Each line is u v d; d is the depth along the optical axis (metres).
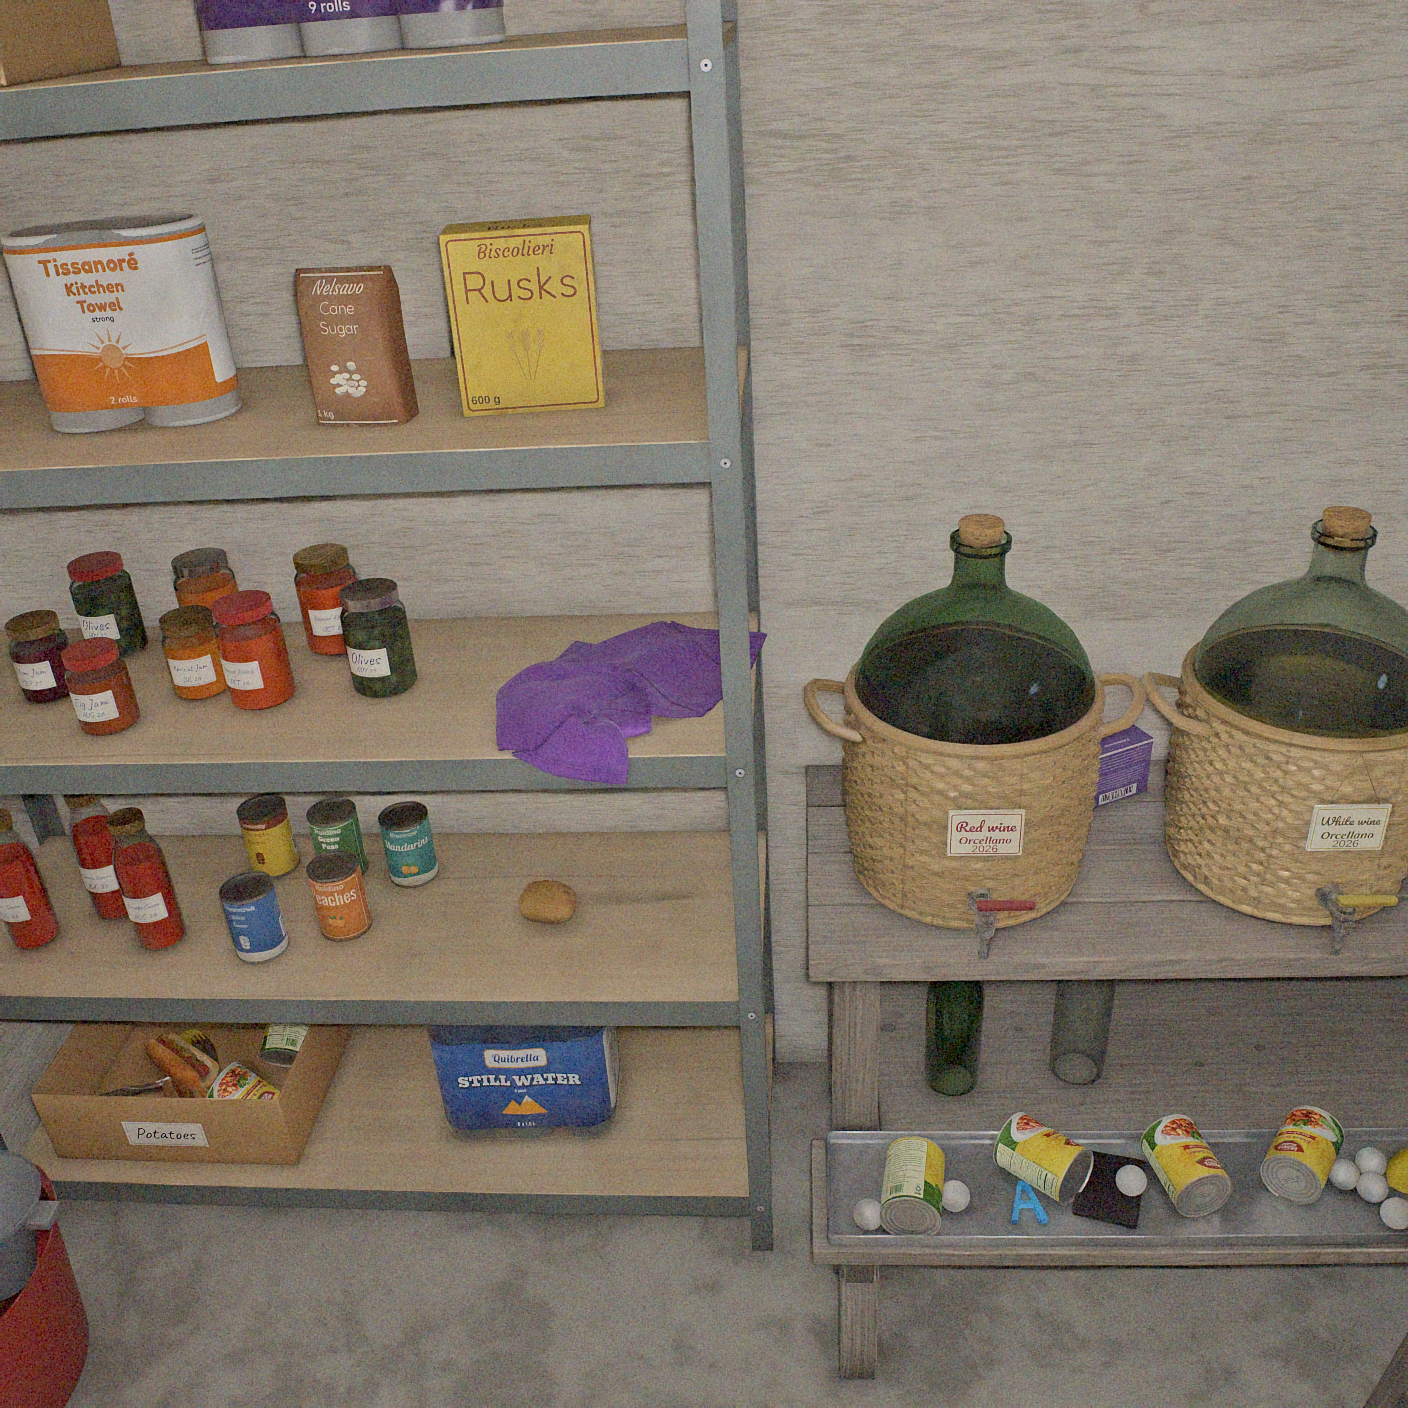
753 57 1.538
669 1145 2.018
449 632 1.882
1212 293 1.638
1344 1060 1.855
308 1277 1.977
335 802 2.016
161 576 1.925
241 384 1.677
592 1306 1.911
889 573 1.854
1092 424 1.731
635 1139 2.032
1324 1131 1.648
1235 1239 1.587
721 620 1.463
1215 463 1.747
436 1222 2.058
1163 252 1.618
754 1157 1.881
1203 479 1.759
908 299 1.667
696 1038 2.218
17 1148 2.155
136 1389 1.821
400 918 1.929
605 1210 1.960
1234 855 1.603
